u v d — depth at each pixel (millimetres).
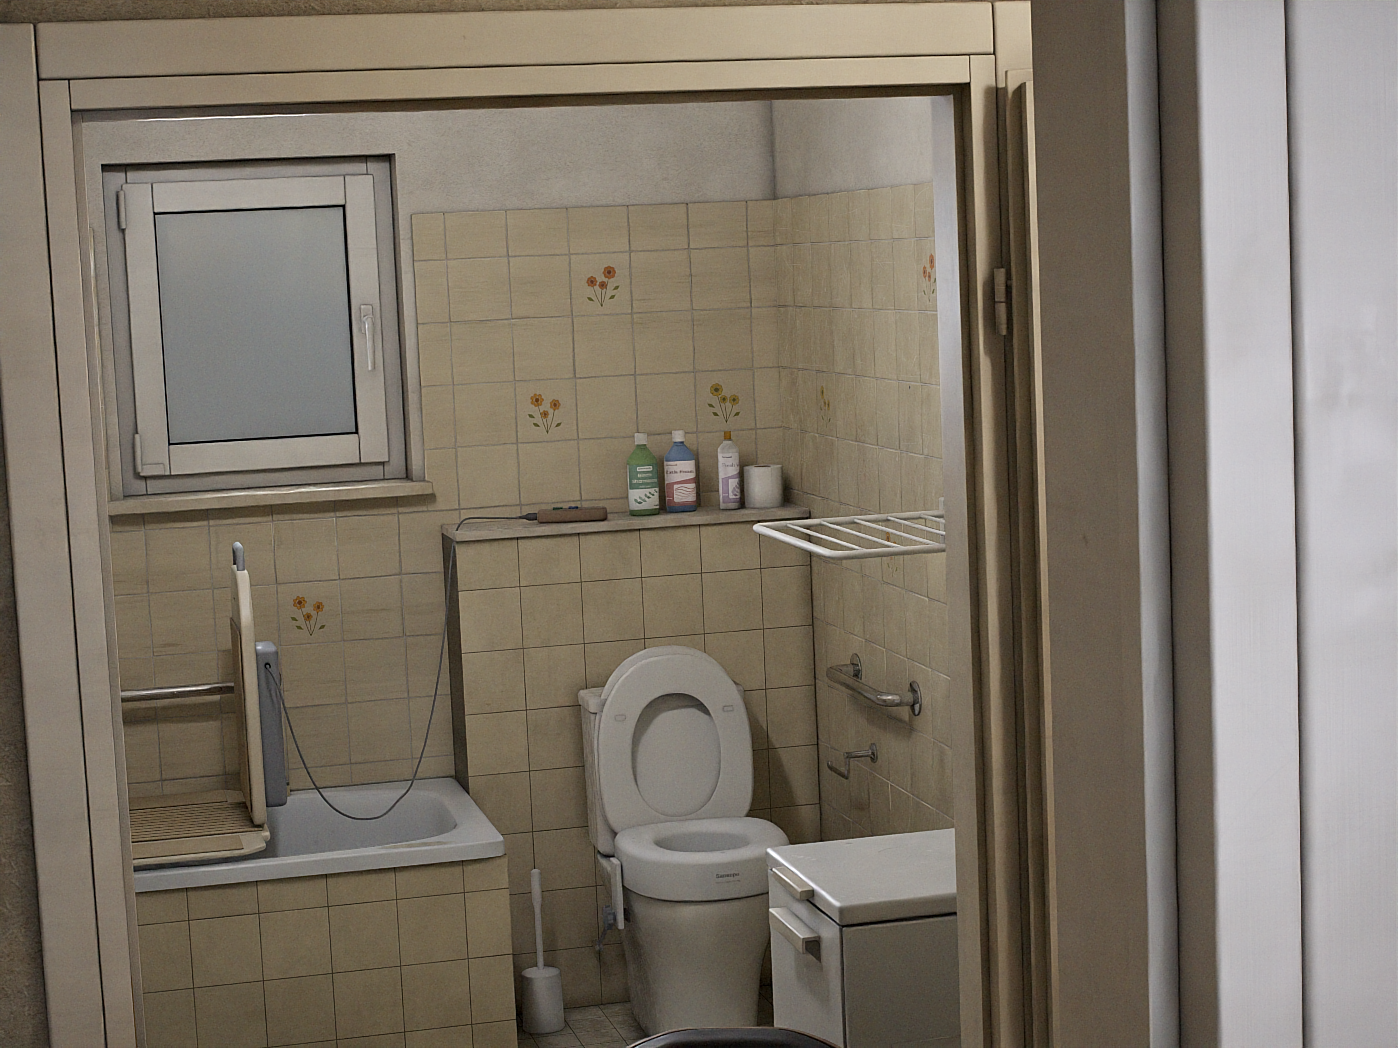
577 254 6250
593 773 5989
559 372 6265
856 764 5993
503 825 6114
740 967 5662
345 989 5524
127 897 2650
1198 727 791
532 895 6008
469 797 6034
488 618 6056
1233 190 765
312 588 6166
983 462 2809
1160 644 803
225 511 6097
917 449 5408
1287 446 777
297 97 2587
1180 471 791
